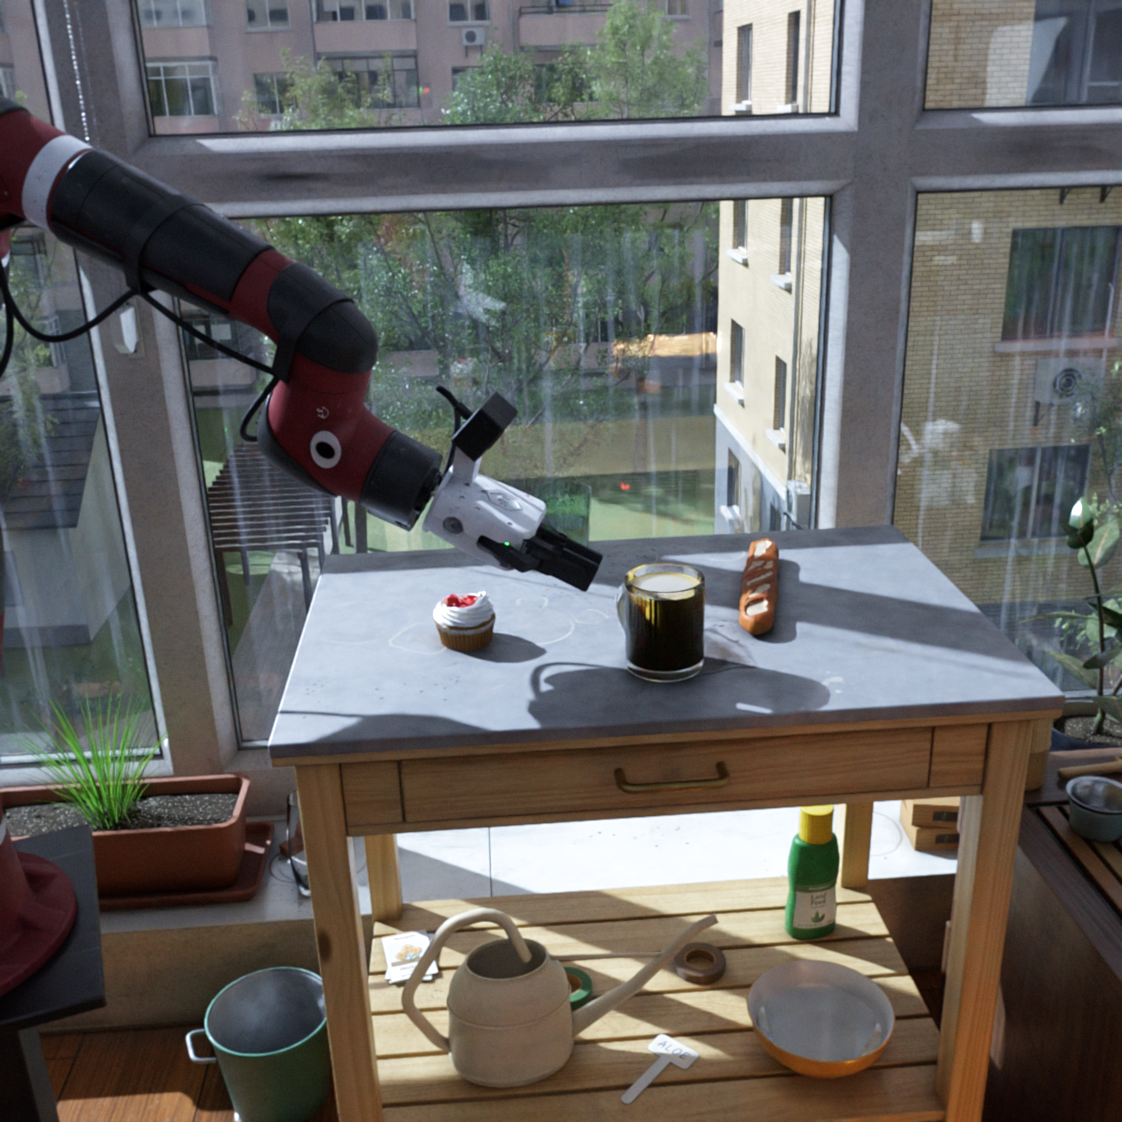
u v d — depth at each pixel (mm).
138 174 1082
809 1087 1393
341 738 1101
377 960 1623
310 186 1674
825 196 1756
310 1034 1732
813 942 1637
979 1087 1340
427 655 1261
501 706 1150
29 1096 935
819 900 1613
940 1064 1363
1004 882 1239
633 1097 1385
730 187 1721
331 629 1331
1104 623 1910
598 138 1680
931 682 1169
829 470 1894
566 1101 1384
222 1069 1615
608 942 1643
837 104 1711
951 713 1134
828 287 1804
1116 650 1858
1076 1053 1295
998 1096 1513
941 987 1695
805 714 1124
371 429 1166
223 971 1800
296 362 1085
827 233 1781
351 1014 1241
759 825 1963
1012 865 1232
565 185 1698
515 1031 1376
